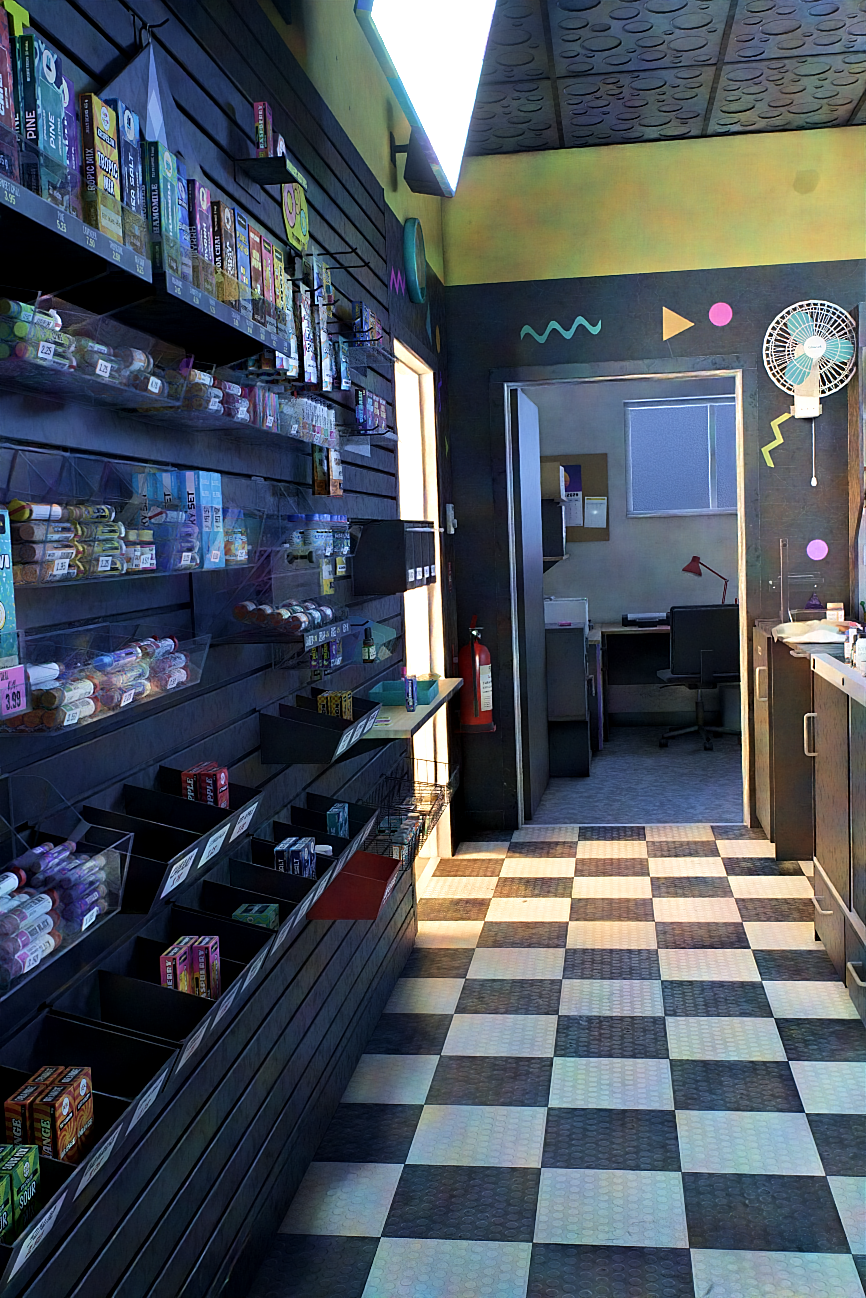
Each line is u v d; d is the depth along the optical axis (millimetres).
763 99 5203
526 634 6161
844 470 5713
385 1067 3389
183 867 1639
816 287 5659
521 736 6170
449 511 5708
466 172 5814
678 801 6537
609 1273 2410
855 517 5573
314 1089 2970
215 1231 2228
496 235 5822
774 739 5260
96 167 1400
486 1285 2387
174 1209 2026
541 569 7018
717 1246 2486
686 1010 3706
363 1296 2367
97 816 1711
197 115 2288
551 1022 3655
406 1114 3108
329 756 2564
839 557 5750
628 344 5788
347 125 3737
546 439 8984
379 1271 2446
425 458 5436
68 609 1692
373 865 3086
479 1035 3581
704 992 3844
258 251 2043
